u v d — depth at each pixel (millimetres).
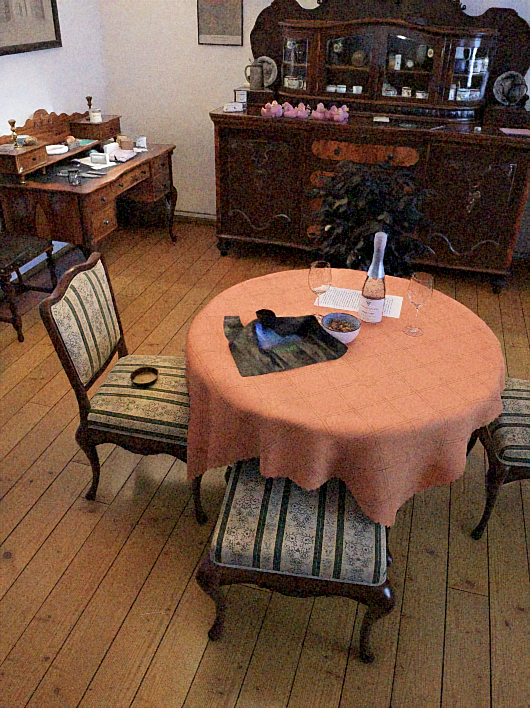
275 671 1698
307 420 1518
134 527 2161
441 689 1660
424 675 1688
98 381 2957
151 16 4156
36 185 3318
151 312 3590
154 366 2258
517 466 1923
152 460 2469
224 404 1625
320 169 3727
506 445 1921
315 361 1759
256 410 1560
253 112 3795
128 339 3313
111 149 3924
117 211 5054
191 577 1977
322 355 1782
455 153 3469
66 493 2295
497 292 3871
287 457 1583
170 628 1811
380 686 1660
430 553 2073
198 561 2044
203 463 1885
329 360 1771
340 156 3626
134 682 1660
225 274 4082
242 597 1913
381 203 2473
